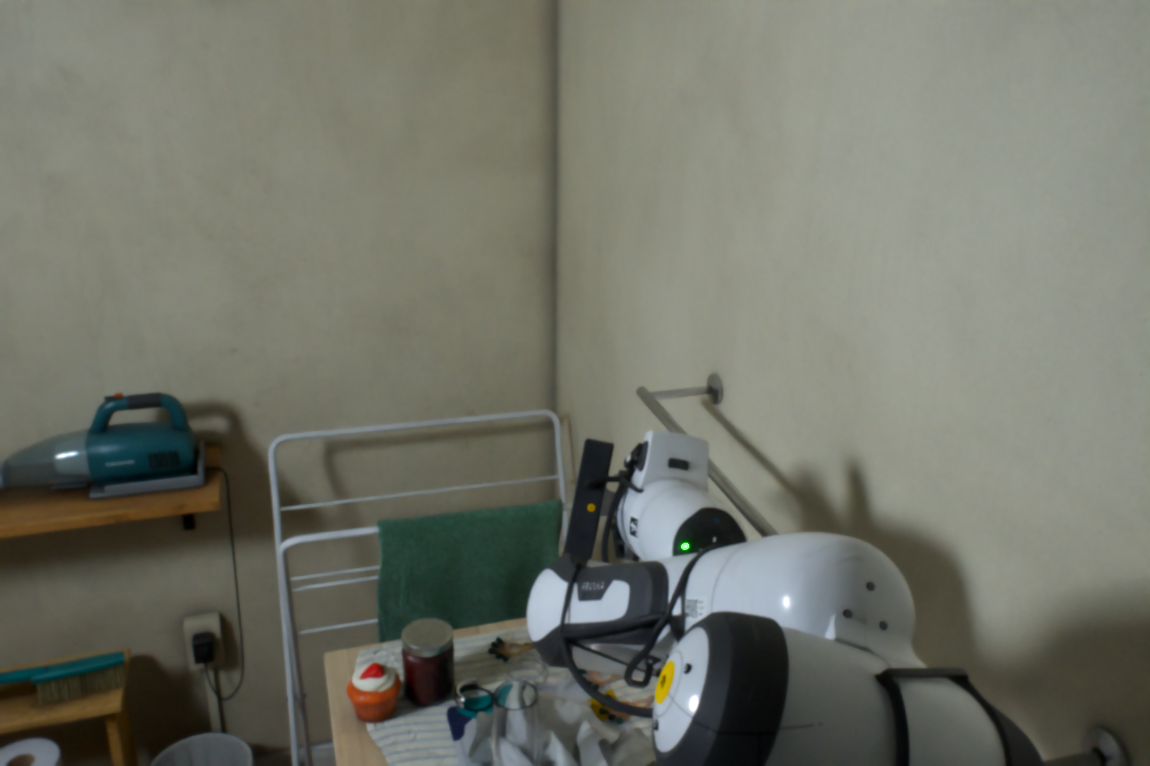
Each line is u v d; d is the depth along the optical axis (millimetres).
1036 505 875
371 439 2265
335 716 1523
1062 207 814
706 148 1434
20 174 1881
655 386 1718
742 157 1331
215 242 2018
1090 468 813
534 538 1840
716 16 1367
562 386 2285
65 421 2064
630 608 779
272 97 1951
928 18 949
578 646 878
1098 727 830
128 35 1848
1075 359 816
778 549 671
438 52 2006
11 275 1938
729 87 1349
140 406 1954
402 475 2320
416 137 2053
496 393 2312
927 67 957
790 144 1210
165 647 2309
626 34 1691
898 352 1041
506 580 1849
